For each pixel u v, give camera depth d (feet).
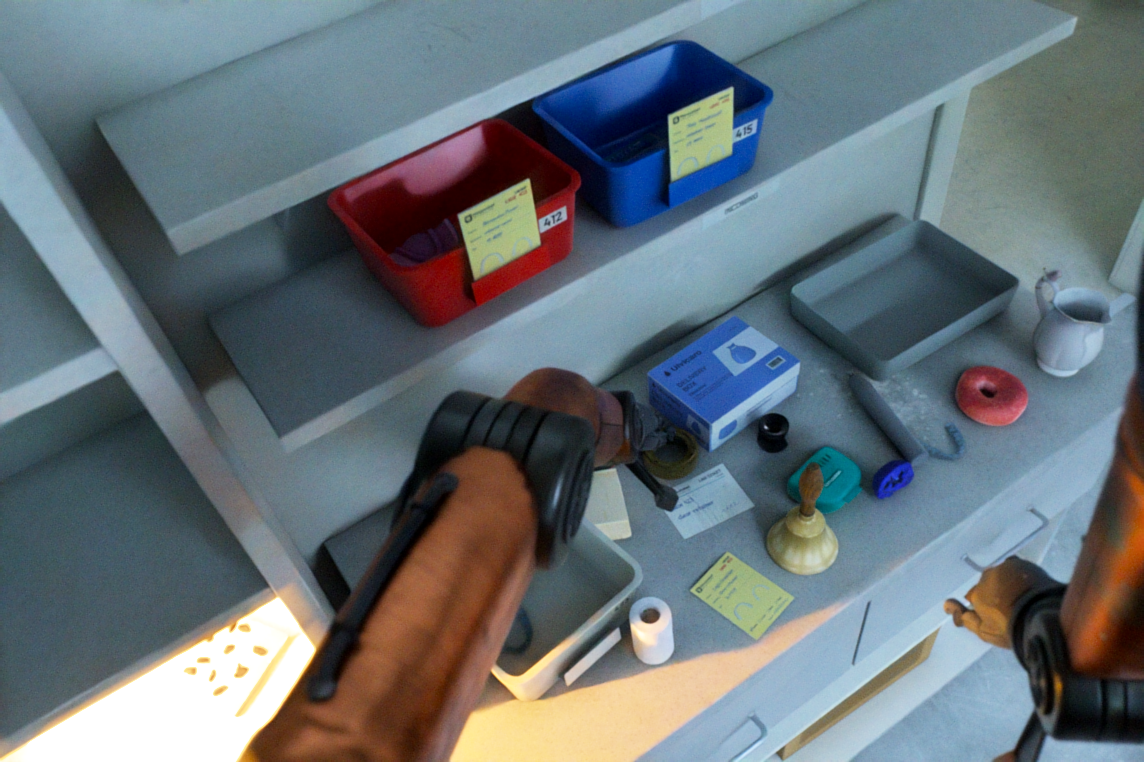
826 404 4.077
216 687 3.272
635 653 3.400
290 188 2.121
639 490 3.891
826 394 4.115
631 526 3.776
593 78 3.094
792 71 3.487
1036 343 3.973
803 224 4.475
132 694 3.323
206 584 2.496
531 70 2.296
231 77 2.461
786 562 3.548
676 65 3.223
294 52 2.513
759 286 4.583
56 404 2.796
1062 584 1.867
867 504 3.711
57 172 2.018
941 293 4.432
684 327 4.440
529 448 1.714
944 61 3.408
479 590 1.461
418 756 1.258
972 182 9.569
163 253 2.754
